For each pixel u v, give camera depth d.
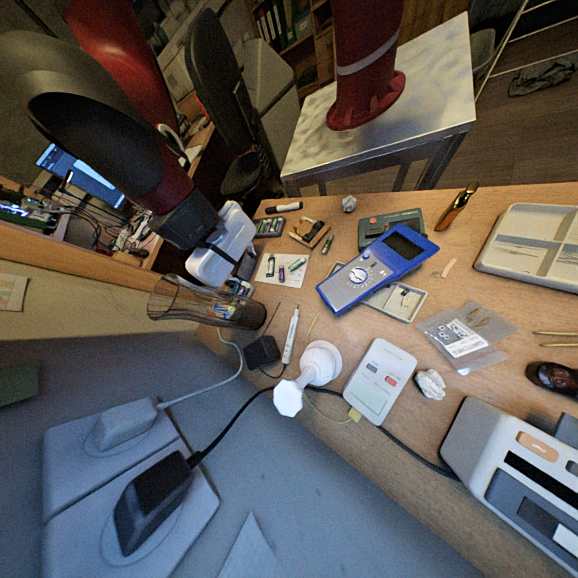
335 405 0.234
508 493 0.119
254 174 1.113
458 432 0.164
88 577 0.079
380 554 0.141
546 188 0.211
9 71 0.105
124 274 0.678
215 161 1.693
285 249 0.379
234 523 0.124
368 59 0.300
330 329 0.273
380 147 0.326
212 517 0.122
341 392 0.236
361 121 0.364
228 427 0.182
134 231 1.009
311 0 1.453
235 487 0.146
